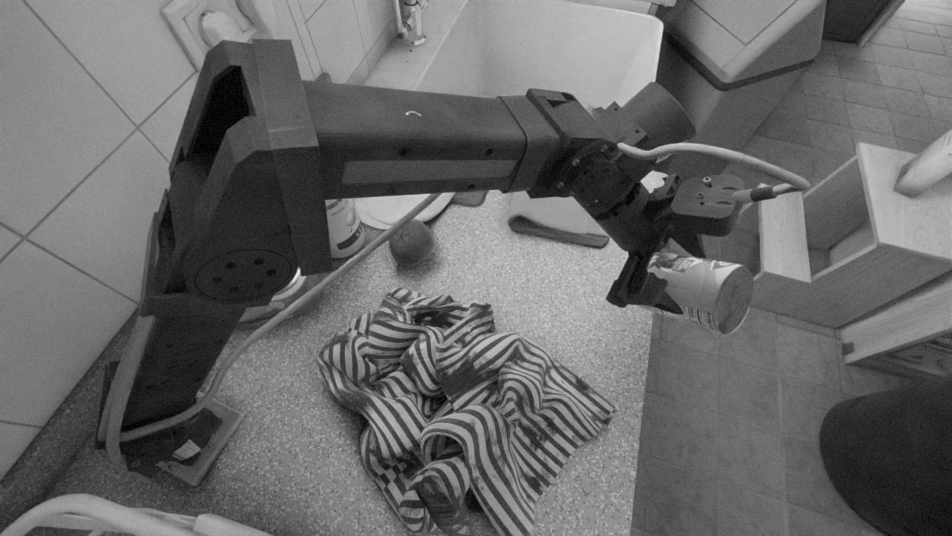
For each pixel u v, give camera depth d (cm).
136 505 44.0
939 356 127.4
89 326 44.8
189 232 21.0
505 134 26.2
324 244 23.1
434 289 57.1
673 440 132.2
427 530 38.8
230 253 20.9
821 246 166.4
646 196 38.9
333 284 57.4
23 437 41.4
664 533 119.6
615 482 45.5
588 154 30.5
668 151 30.8
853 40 237.1
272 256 22.5
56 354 42.3
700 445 131.5
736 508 122.9
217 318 27.5
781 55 122.1
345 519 43.6
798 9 111.0
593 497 44.8
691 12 130.2
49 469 43.7
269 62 20.2
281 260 23.1
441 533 43.0
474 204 64.2
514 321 54.8
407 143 22.5
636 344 53.4
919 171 112.9
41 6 33.7
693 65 130.9
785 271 134.7
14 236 36.2
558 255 60.0
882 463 109.5
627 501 44.6
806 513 122.4
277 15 58.5
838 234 158.7
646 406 137.4
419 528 38.4
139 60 42.2
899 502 107.4
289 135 17.6
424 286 57.3
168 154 48.2
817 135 201.7
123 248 46.1
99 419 33.1
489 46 118.0
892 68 228.4
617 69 112.1
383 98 23.5
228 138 17.7
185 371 31.1
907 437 104.2
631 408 49.4
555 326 54.5
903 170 121.9
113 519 26.5
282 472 45.7
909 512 106.2
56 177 38.0
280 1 58.4
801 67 130.4
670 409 137.0
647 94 34.5
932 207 116.8
